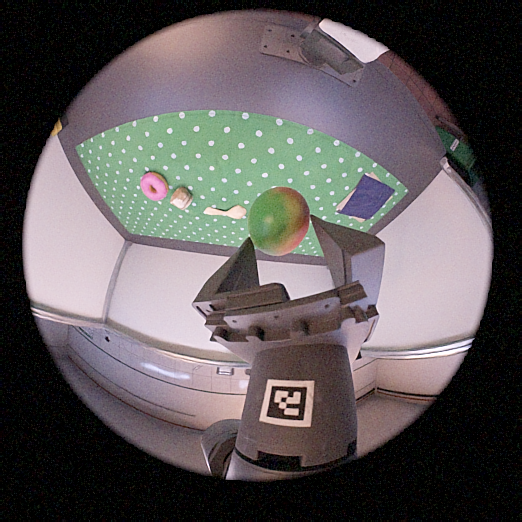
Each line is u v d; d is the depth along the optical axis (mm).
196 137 240
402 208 363
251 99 173
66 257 200
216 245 677
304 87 141
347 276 63
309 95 154
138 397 493
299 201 105
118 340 806
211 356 500
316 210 445
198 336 538
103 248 456
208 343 532
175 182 348
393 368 753
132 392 506
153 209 440
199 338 534
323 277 837
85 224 311
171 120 189
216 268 740
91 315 308
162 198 362
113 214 437
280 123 218
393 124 140
